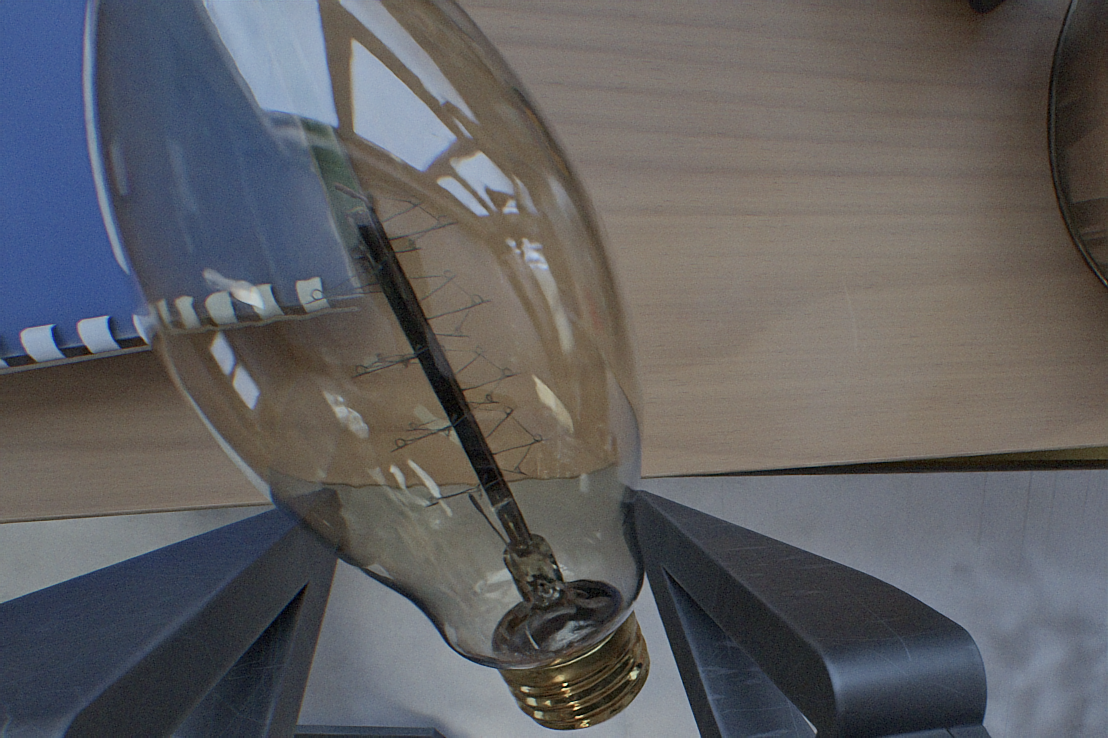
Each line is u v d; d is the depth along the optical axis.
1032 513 0.461
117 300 0.219
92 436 0.243
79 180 0.209
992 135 0.279
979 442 0.317
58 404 0.238
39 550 0.345
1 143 0.203
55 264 0.214
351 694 0.399
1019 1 0.267
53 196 0.209
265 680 0.102
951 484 0.442
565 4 0.236
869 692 0.081
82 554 0.350
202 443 0.251
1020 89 0.276
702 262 0.269
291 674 0.106
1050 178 0.289
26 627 0.071
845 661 0.081
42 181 0.208
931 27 0.263
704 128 0.256
